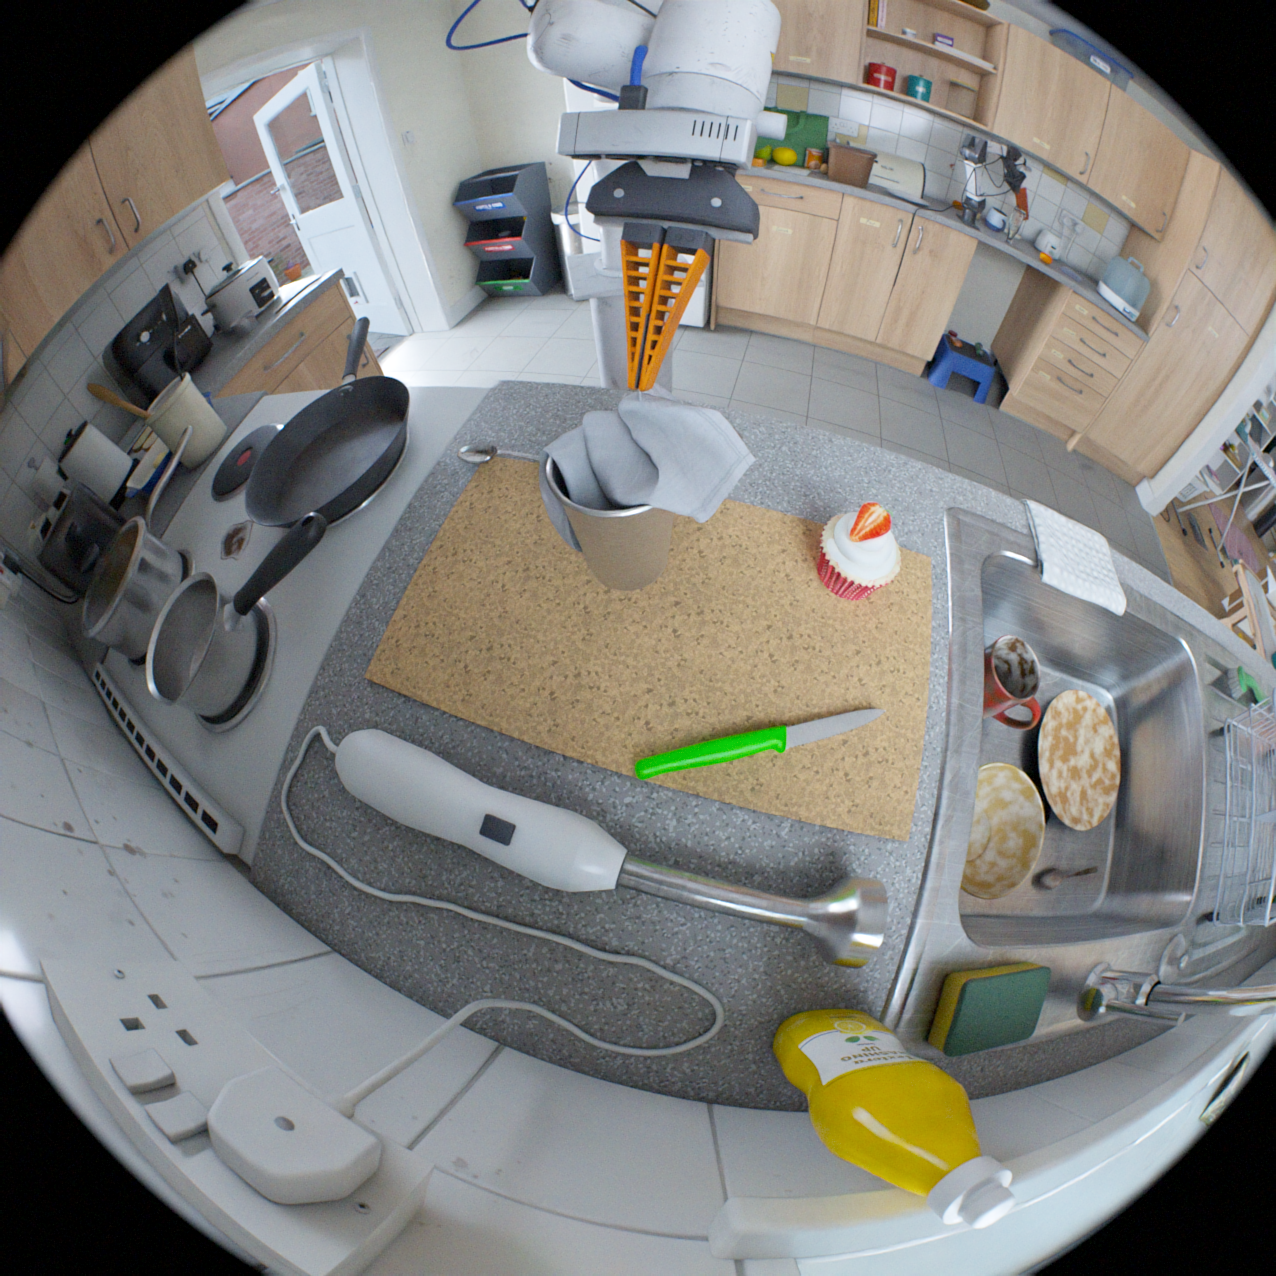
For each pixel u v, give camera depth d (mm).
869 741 308
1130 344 989
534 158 1597
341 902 269
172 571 378
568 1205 85
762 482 412
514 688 334
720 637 345
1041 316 1285
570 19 86
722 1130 170
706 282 1736
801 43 616
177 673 320
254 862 276
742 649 341
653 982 251
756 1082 212
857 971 244
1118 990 143
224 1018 82
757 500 403
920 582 360
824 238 1379
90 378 464
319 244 1664
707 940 262
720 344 1954
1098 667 446
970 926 316
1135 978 144
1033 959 221
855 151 959
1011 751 456
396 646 351
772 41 92
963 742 304
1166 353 865
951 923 248
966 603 353
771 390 1794
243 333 753
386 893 271
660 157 131
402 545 399
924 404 1784
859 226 1265
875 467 421
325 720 331
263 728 331
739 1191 107
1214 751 261
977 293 1624
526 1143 127
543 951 261
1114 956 198
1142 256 686
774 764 306
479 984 249
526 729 321
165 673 300
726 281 1736
